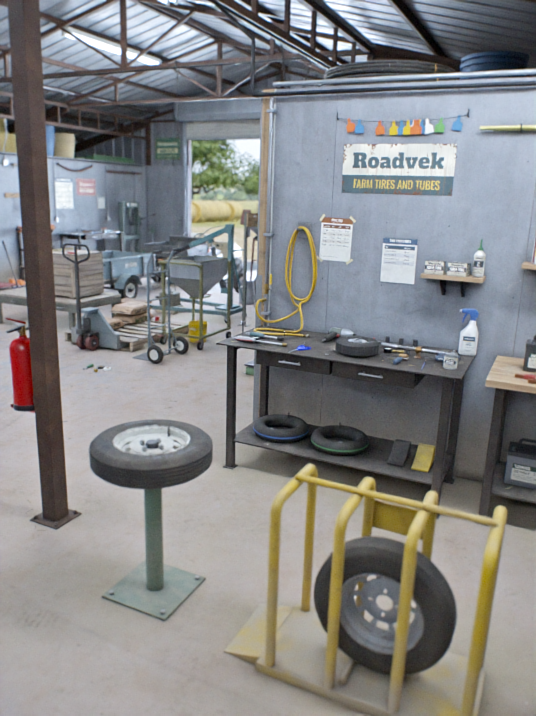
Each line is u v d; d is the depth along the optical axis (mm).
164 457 2421
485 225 3603
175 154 14777
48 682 2233
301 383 4370
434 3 5005
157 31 10080
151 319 8157
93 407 5127
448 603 2083
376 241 3908
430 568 2119
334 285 4098
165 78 12500
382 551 2141
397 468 3662
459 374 3291
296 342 3908
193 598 2735
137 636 2487
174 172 14788
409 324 3934
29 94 2761
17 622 2542
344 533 2035
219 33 10481
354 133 3817
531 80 3332
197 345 7077
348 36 6386
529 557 3125
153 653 2396
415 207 3756
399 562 2110
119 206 14011
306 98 3900
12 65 2758
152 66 8374
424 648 2135
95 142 15622
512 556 3130
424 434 4053
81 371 6142
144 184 15143
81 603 2676
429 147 3640
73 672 2285
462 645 2487
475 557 3114
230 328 7697
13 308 9297
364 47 6841
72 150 12990
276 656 2347
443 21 5531
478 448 3915
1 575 2851
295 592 2799
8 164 11388
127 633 2502
